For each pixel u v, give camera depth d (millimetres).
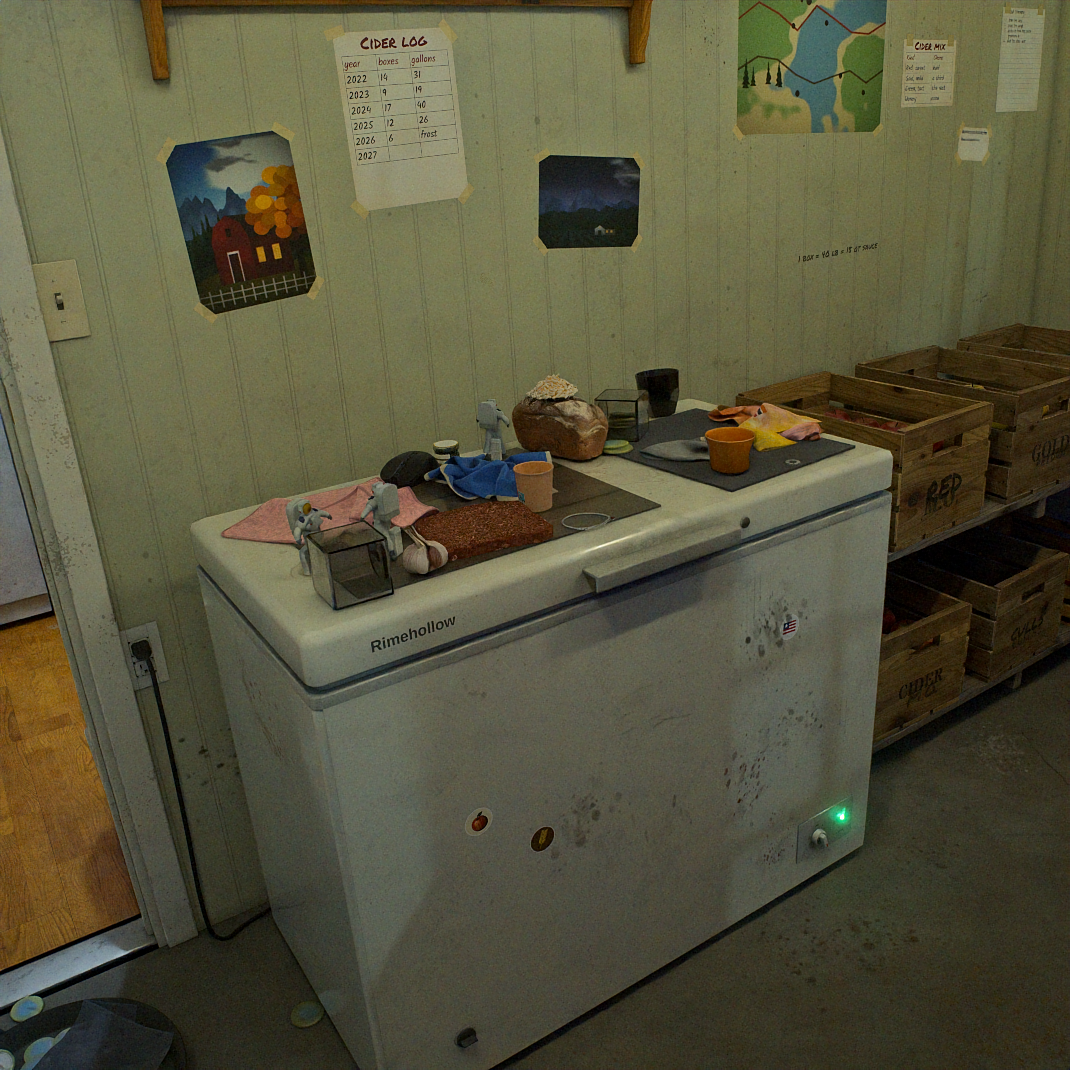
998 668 2315
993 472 2139
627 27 1825
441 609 1219
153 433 1566
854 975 1668
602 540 1350
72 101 1371
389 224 1683
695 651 1496
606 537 1358
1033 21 2459
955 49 2328
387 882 1294
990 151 2506
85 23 1351
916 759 2224
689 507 1444
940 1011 1583
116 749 1664
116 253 1461
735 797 1656
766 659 1596
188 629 1691
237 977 1756
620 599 1379
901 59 2239
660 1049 1559
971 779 2141
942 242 2499
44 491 1490
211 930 1769
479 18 1664
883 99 2242
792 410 2064
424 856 1317
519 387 1922
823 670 1691
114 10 1366
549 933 1498
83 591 1561
